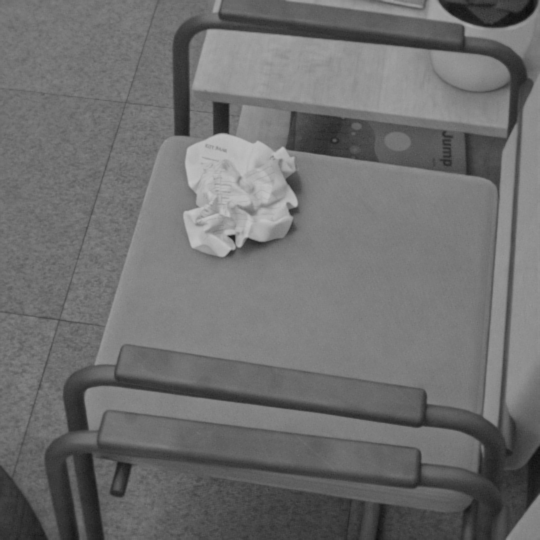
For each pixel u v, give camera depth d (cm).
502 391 131.1
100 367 127.5
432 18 173.2
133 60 247.5
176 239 160.8
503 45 156.1
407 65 181.5
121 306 154.6
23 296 212.2
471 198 166.2
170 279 156.9
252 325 153.0
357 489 142.7
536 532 109.5
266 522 188.1
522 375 126.0
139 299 154.9
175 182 166.6
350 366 149.8
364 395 123.2
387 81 179.4
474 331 153.5
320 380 124.1
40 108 239.0
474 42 155.8
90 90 242.2
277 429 144.3
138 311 153.8
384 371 149.5
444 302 155.8
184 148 170.3
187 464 144.4
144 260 158.6
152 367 124.5
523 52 174.0
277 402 123.1
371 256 159.9
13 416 198.0
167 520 187.9
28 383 201.8
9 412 198.5
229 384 123.6
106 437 119.6
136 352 125.6
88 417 145.1
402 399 123.0
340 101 176.7
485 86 177.2
